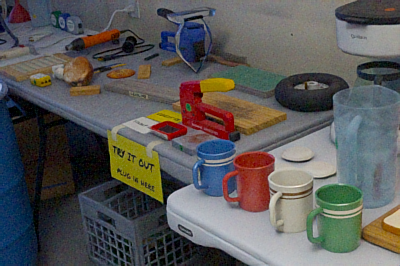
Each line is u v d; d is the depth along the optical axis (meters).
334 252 1.154
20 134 2.940
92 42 2.543
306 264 1.132
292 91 1.788
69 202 3.068
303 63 2.105
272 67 2.223
